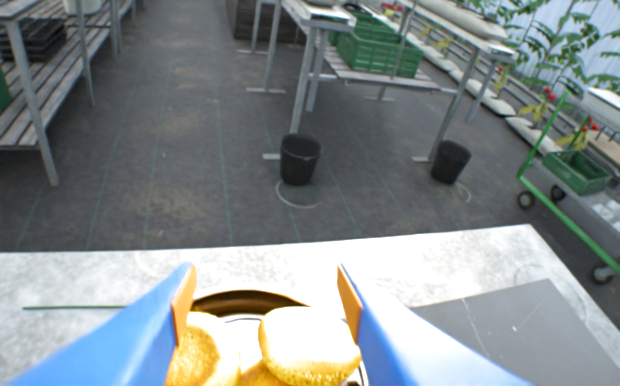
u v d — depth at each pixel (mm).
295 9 1499
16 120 1441
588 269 1809
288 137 1895
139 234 1432
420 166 2301
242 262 347
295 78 3041
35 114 1294
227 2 4579
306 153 1965
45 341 240
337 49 2094
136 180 1682
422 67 4127
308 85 2972
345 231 1698
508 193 2273
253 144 2121
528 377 294
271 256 361
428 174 2245
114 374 63
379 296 107
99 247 1334
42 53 1914
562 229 2074
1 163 1560
